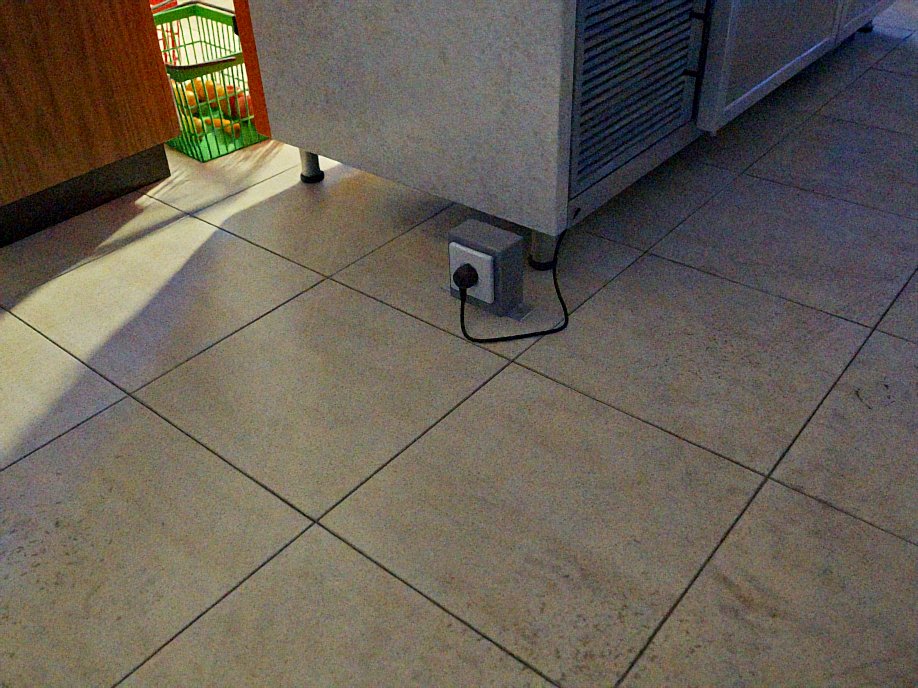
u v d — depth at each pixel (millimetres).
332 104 1567
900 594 921
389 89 1452
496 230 1350
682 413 1172
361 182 1796
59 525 1044
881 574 944
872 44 2421
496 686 851
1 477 1115
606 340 1314
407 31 1362
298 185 1794
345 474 1099
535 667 866
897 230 1559
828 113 2016
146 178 1809
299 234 1621
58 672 880
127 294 1469
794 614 906
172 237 1629
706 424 1152
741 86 1657
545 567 968
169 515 1052
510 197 1394
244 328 1373
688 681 847
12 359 1327
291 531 1025
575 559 976
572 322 1356
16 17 1462
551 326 1349
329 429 1170
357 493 1071
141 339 1358
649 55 1399
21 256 1590
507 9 1219
